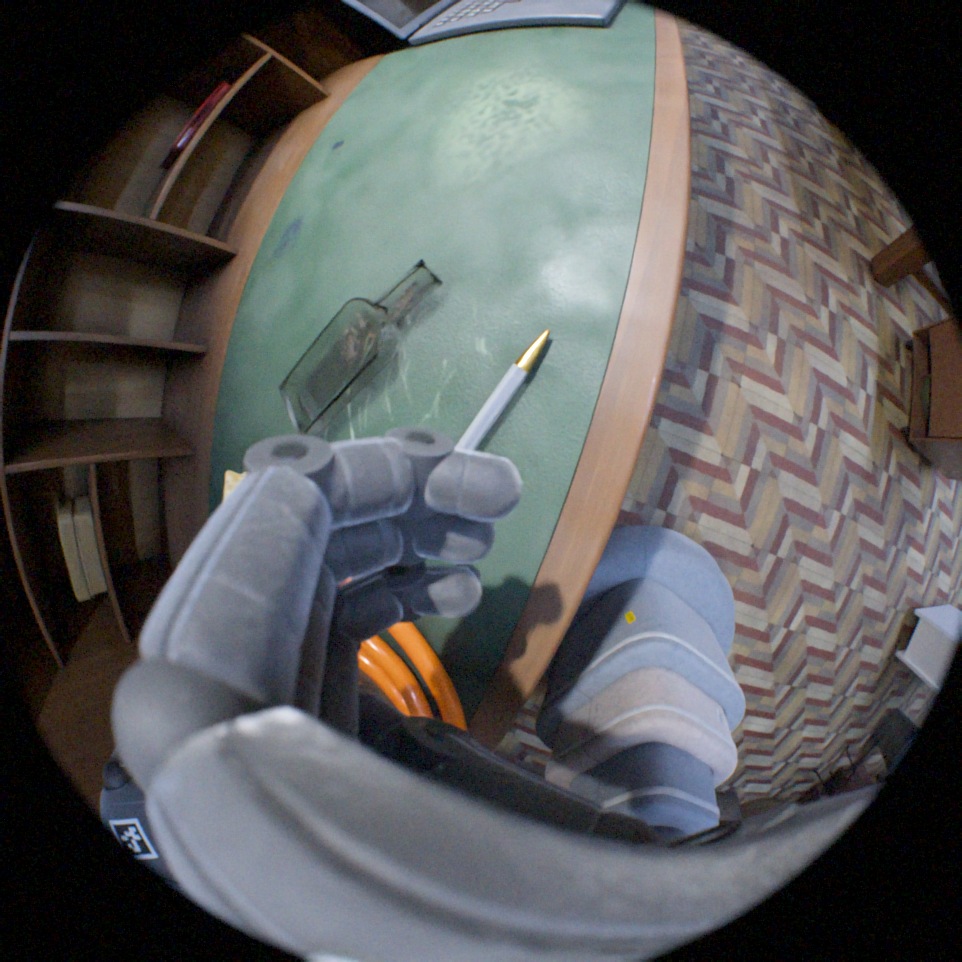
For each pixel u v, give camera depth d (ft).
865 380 1.547
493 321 0.479
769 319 1.974
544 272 0.439
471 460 0.219
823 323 1.697
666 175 0.329
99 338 0.433
